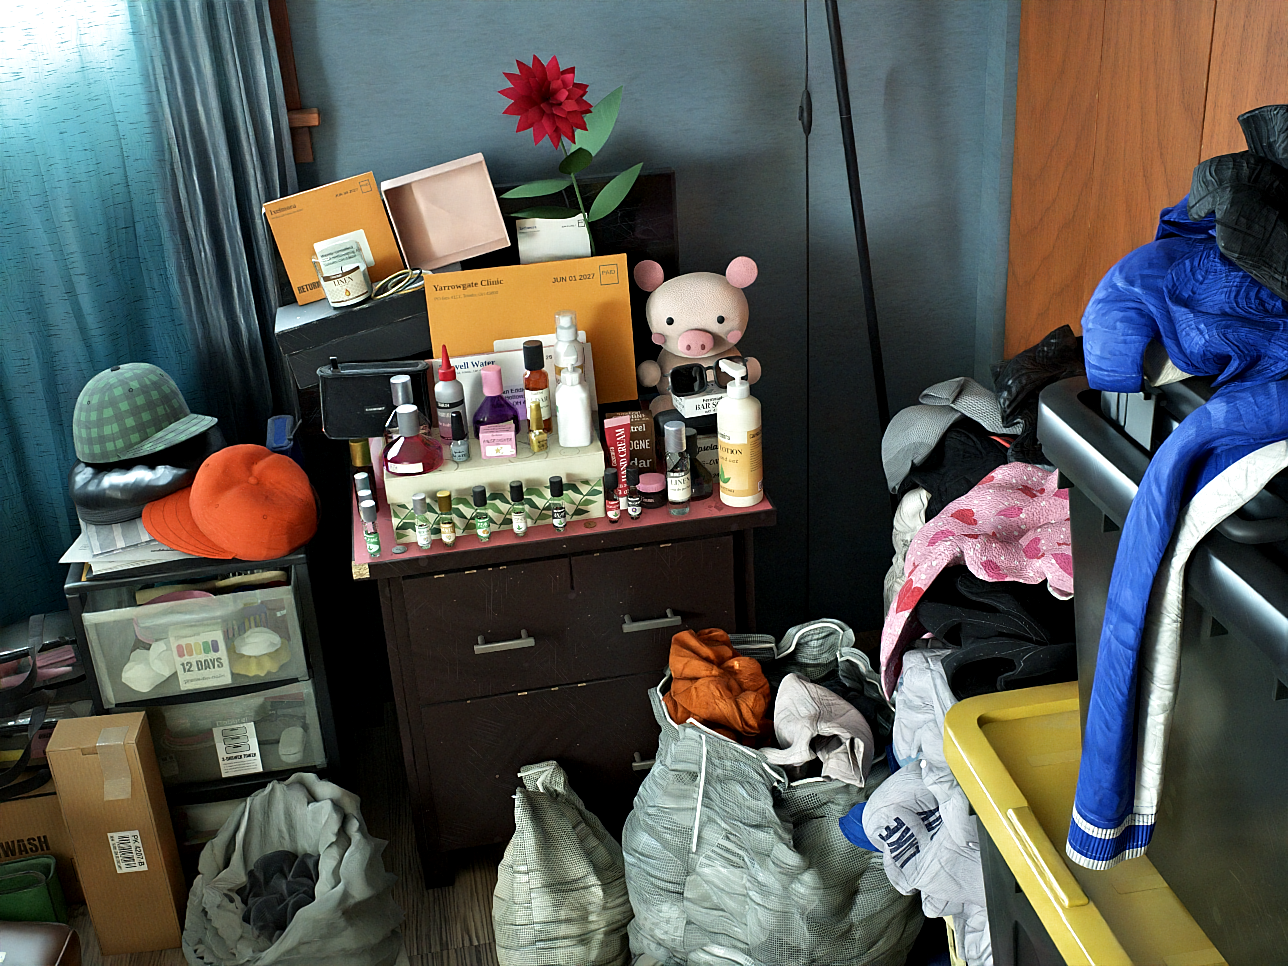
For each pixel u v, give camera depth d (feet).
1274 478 3.439
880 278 9.089
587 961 7.177
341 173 8.246
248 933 7.272
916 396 9.465
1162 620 3.665
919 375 9.408
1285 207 3.659
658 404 7.859
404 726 7.584
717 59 8.365
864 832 6.235
